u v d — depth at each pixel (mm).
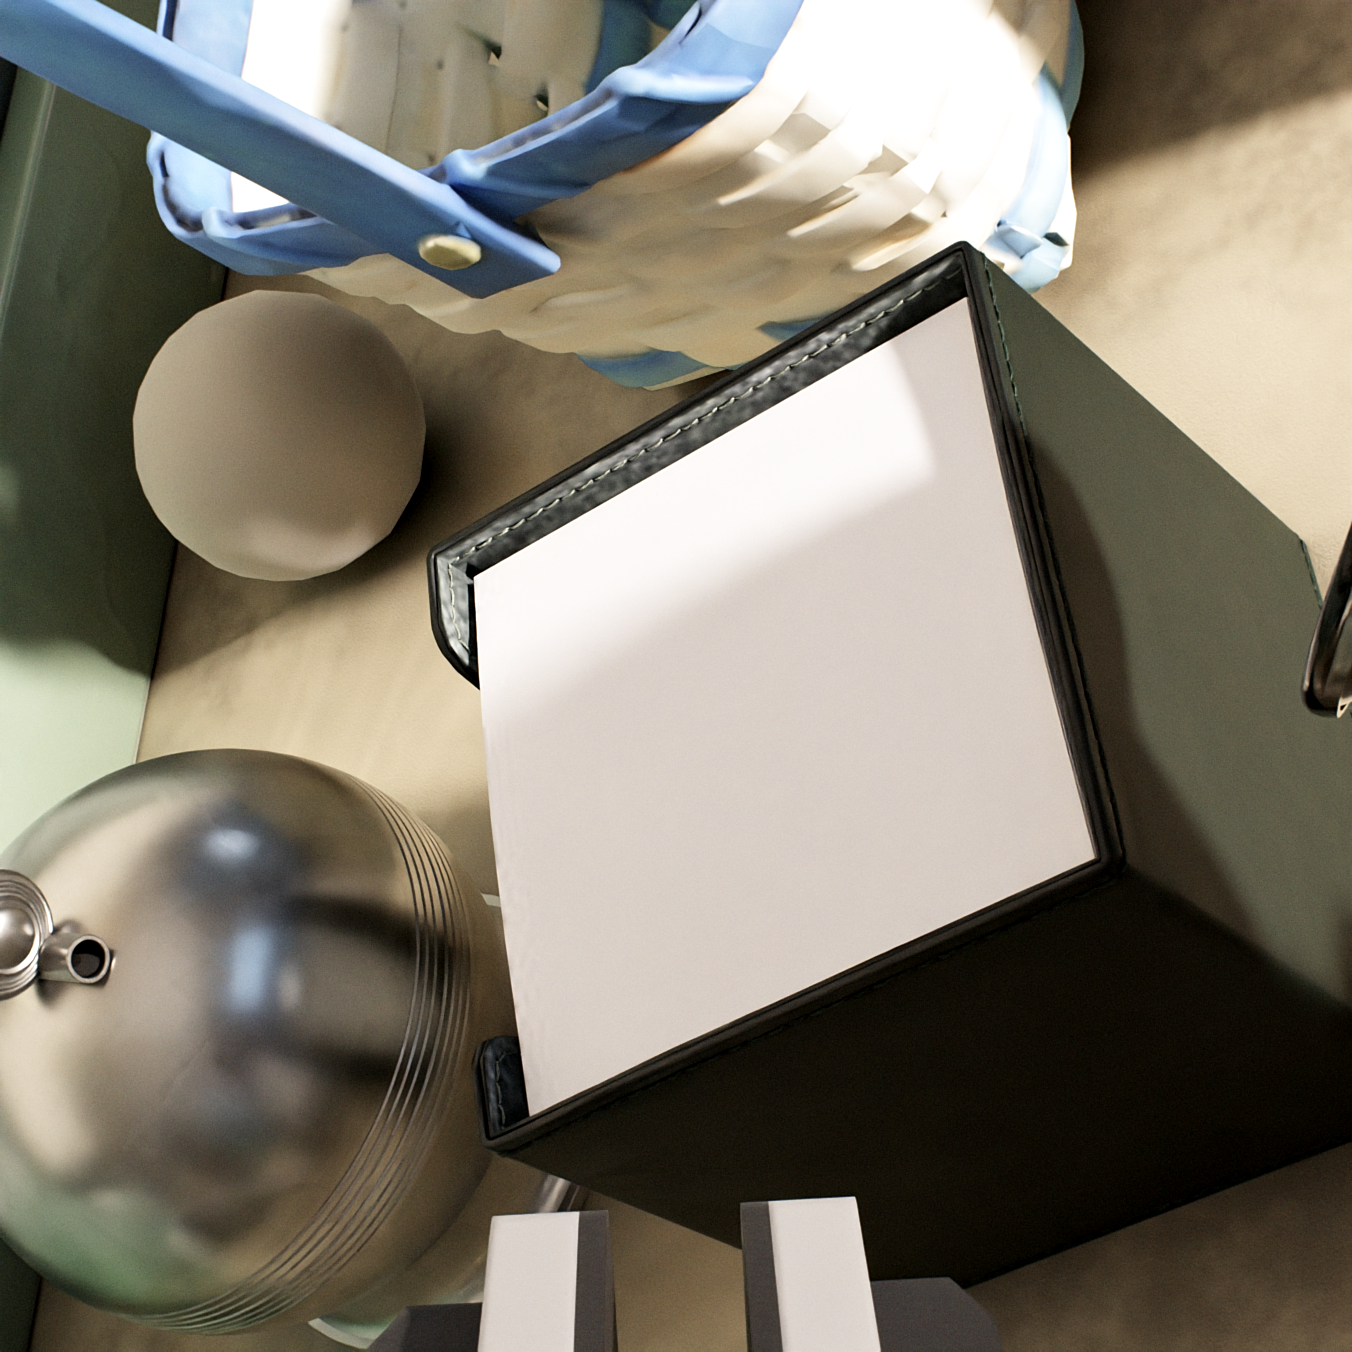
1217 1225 430
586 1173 399
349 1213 464
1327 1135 419
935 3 460
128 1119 452
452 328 528
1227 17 519
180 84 418
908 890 368
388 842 480
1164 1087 398
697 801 394
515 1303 156
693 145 441
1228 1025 383
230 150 437
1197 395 491
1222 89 514
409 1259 487
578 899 401
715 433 422
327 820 476
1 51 411
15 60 413
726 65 428
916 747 374
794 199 461
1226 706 400
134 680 637
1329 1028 388
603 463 427
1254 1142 418
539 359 602
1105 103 530
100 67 414
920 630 381
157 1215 456
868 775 378
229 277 684
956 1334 159
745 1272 160
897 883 369
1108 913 353
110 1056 452
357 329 583
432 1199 477
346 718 597
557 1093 392
